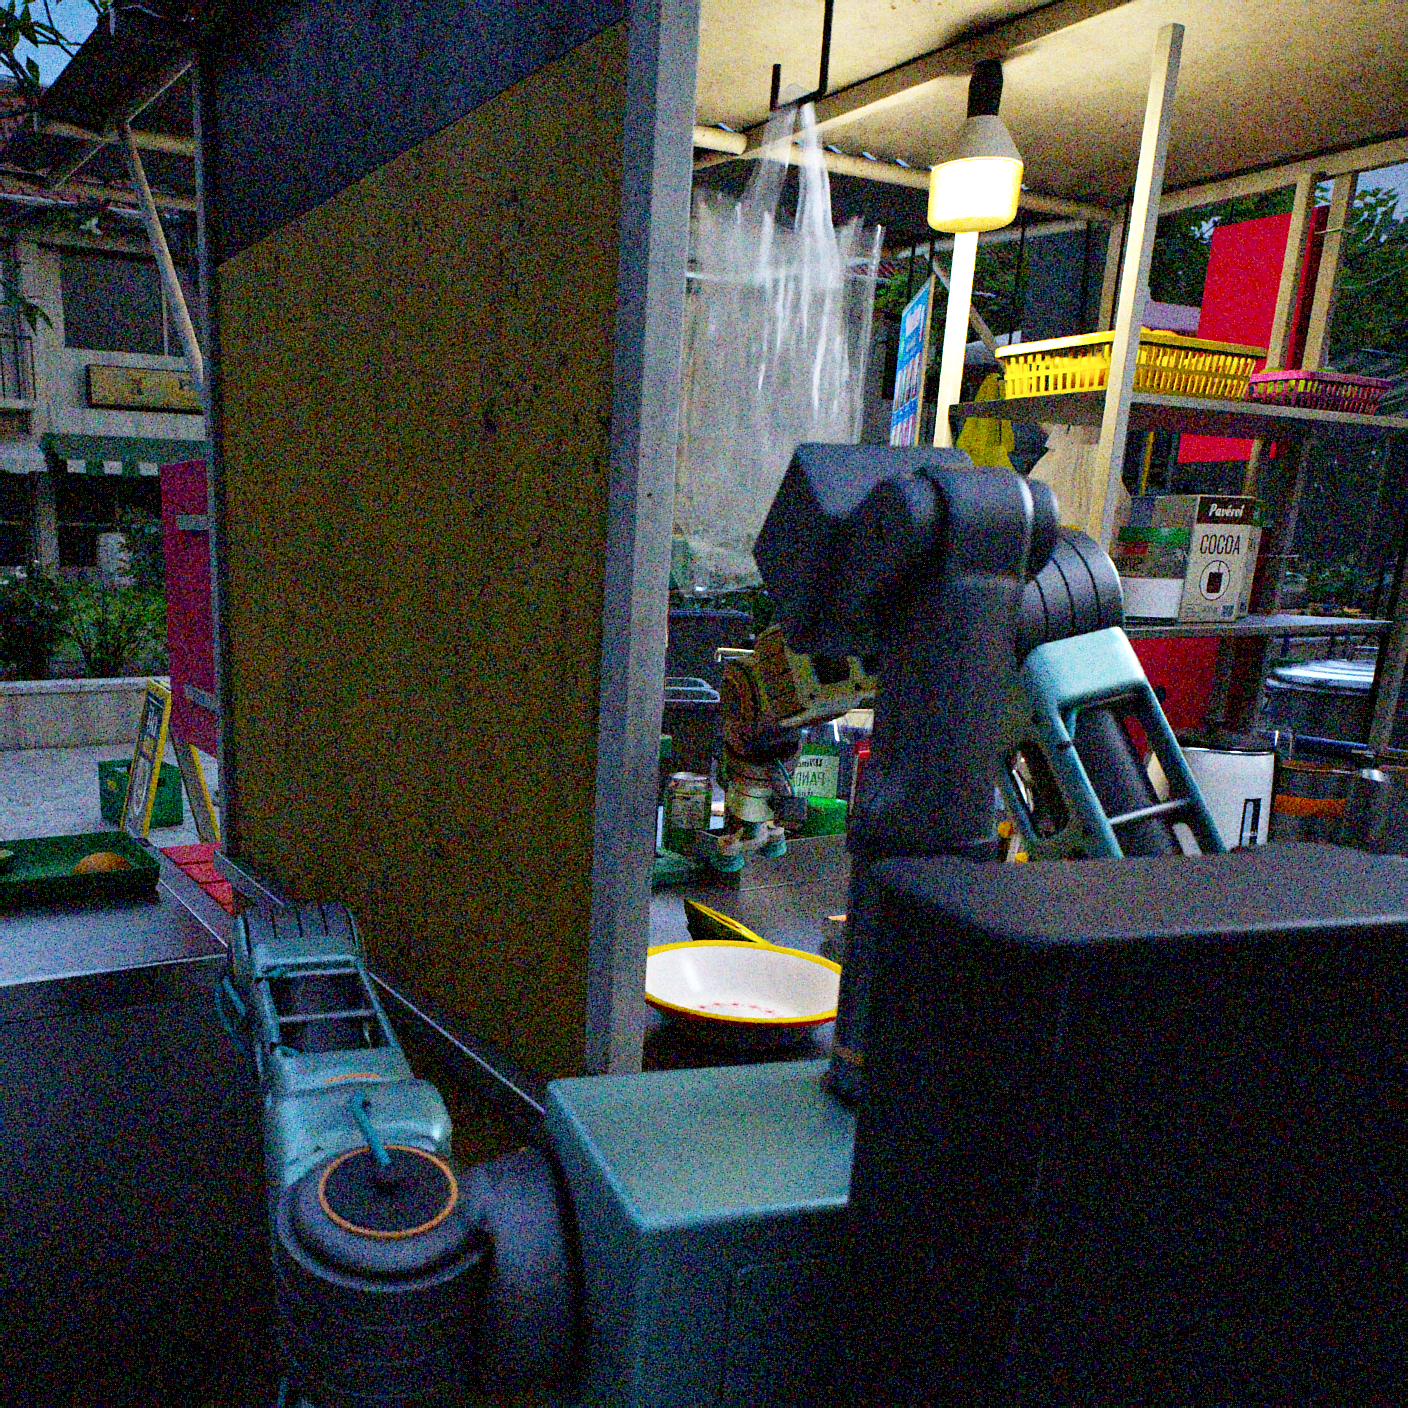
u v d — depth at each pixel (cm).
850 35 152.4
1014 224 244.5
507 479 96.9
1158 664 228.4
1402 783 158.4
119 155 223.8
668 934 142.5
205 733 182.1
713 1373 52.2
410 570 114.2
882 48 154.2
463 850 110.7
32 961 117.8
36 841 151.8
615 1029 90.3
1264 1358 42.4
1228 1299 41.3
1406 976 39.2
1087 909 38.8
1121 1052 37.7
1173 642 225.4
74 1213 120.9
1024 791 140.3
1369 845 153.0
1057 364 161.8
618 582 82.9
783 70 165.0
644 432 79.5
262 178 136.9
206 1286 129.5
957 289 165.8
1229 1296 41.3
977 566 52.4
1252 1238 40.8
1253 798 141.4
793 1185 52.6
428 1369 56.9
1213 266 212.1
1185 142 190.7
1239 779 140.7
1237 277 208.8
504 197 92.9
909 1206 41.9
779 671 100.8
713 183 223.5
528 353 92.2
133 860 151.1
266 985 81.6
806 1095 61.2
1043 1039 37.3
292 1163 61.4
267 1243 131.4
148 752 426.8
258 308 142.4
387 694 121.8
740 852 121.7
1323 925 38.1
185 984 120.2
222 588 164.3
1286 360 203.4
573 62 83.3
